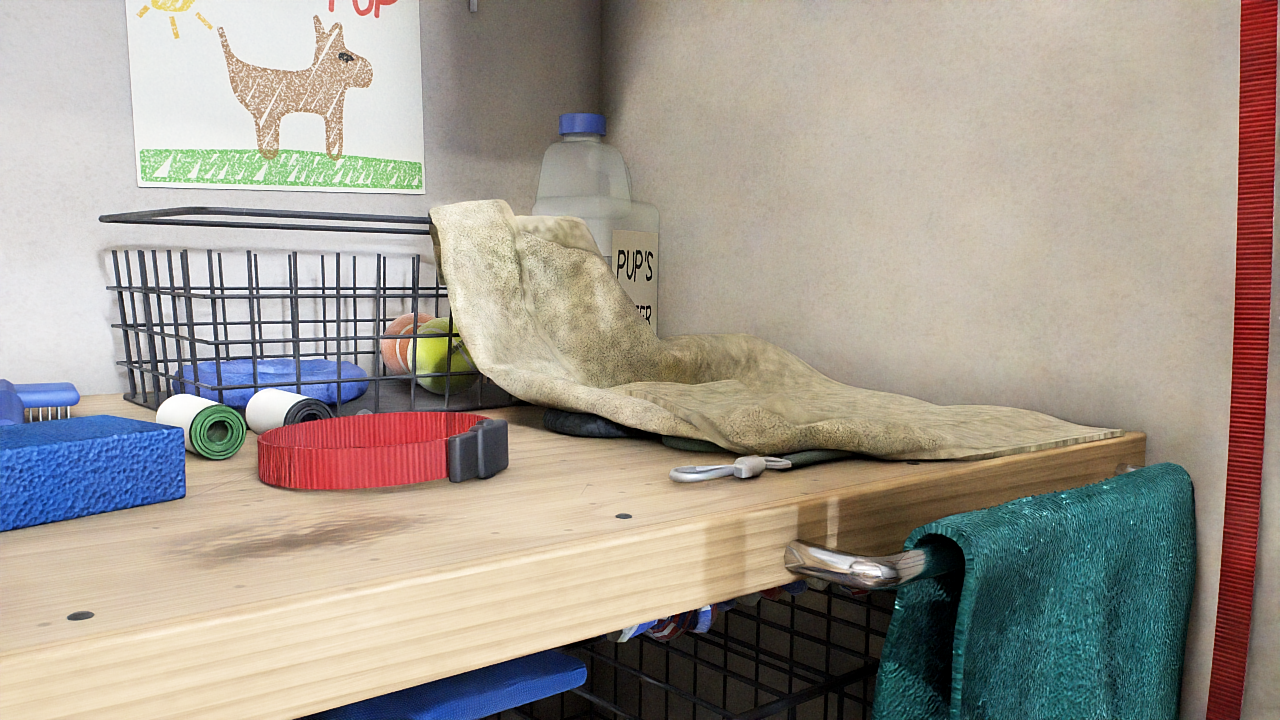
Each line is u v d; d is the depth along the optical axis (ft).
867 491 1.825
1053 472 2.248
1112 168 2.577
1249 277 2.204
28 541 1.405
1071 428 2.492
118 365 2.998
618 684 4.144
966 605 1.630
